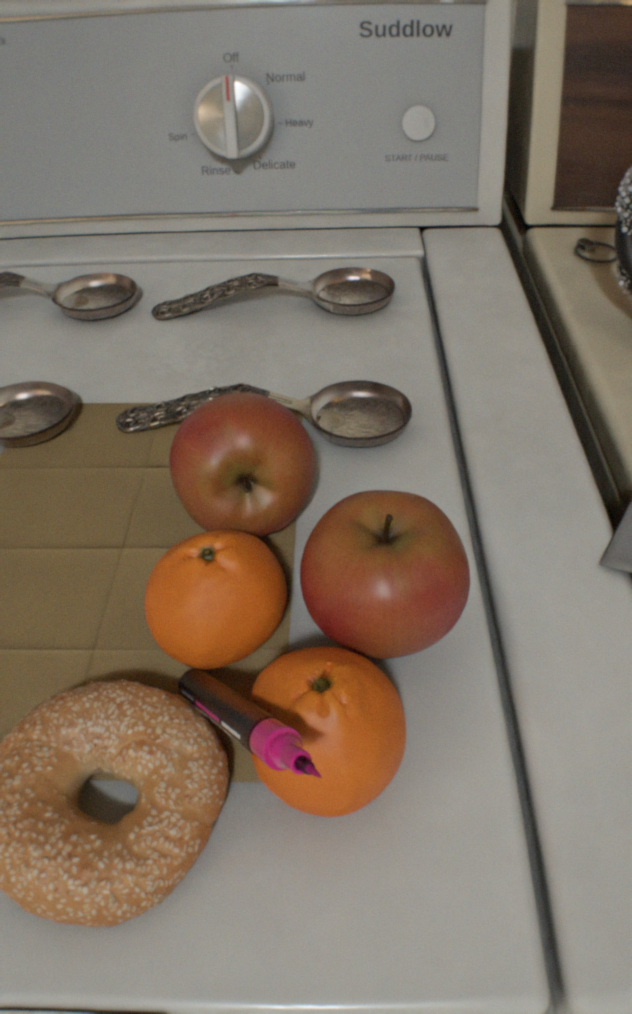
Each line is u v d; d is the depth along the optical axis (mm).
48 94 578
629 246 474
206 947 244
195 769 265
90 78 573
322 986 235
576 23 549
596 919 246
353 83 574
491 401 451
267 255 595
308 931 248
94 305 542
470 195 611
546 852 266
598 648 324
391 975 237
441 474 407
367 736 252
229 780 286
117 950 244
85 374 483
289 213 618
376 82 573
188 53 565
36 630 339
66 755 271
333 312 524
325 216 622
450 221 622
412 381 468
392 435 416
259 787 284
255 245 606
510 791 281
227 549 301
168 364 489
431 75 570
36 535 381
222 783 271
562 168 599
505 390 458
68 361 494
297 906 254
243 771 288
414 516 296
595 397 461
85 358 496
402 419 435
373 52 563
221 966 240
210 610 291
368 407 448
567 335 513
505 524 378
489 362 480
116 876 240
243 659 325
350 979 236
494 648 348
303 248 600
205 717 288
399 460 416
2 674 322
